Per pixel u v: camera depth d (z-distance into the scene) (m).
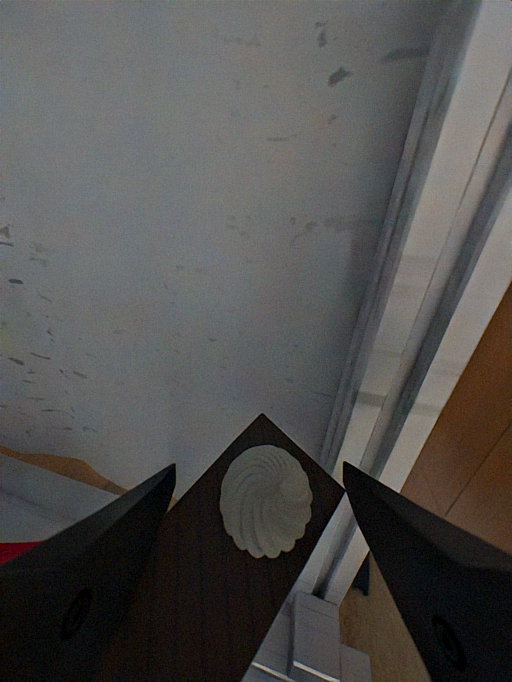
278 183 0.135
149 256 0.174
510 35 0.062
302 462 0.110
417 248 0.085
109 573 0.067
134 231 0.171
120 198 0.163
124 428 0.256
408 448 0.120
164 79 0.122
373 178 0.116
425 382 0.104
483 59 0.065
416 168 0.084
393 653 0.672
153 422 0.252
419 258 0.087
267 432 0.118
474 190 0.082
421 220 0.082
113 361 0.220
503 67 0.064
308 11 0.106
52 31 0.130
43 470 0.317
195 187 0.138
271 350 0.179
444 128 0.072
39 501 0.283
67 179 0.160
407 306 0.094
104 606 0.065
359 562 0.168
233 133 0.127
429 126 0.078
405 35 0.096
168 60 0.118
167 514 0.094
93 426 0.271
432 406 0.108
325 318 0.150
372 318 0.107
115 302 0.196
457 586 0.053
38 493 0.291
